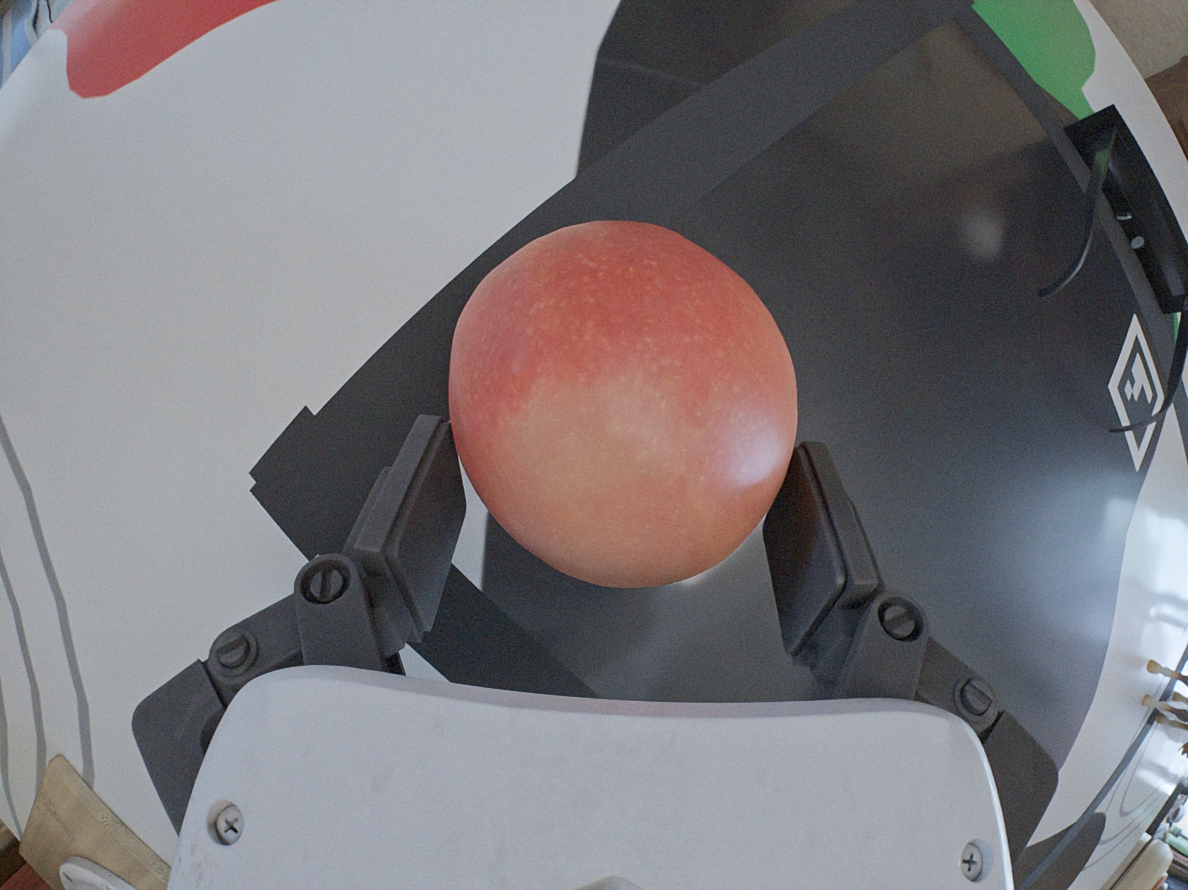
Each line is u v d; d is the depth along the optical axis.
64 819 0.126
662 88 0.154
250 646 0.070
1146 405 0.189
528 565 0.157
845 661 0.073
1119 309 0.183
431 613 0.101
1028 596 0.181
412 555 0.089
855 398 0.166
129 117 0.132
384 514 0.085
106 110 0.129
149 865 0.135
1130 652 0.200
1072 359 0.179
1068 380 0.179
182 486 0.144
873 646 0.070
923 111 0.165
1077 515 0.183
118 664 0.143
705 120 0.156
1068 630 0.188
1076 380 0.179
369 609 0.076
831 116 0.161
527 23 0.148
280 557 0.149
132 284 0.138
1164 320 0.191
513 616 0.158
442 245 0.150
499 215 0.151
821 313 0.163
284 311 0.146
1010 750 0.058
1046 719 0.191
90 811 0.129
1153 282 0.184
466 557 0.155
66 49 0.120
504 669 0.158
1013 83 0.170
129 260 0.137
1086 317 0.179
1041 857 0.208
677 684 0.164
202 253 0.141
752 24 0.156
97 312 0.136
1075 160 0.177
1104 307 0.181
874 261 0.164
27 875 0.423
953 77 0.166
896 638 0.072
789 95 0.158
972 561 0.175
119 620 0.142
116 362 0.139
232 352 0.145
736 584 0.164
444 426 0.107
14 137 0.120
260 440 0.147
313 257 0.146
